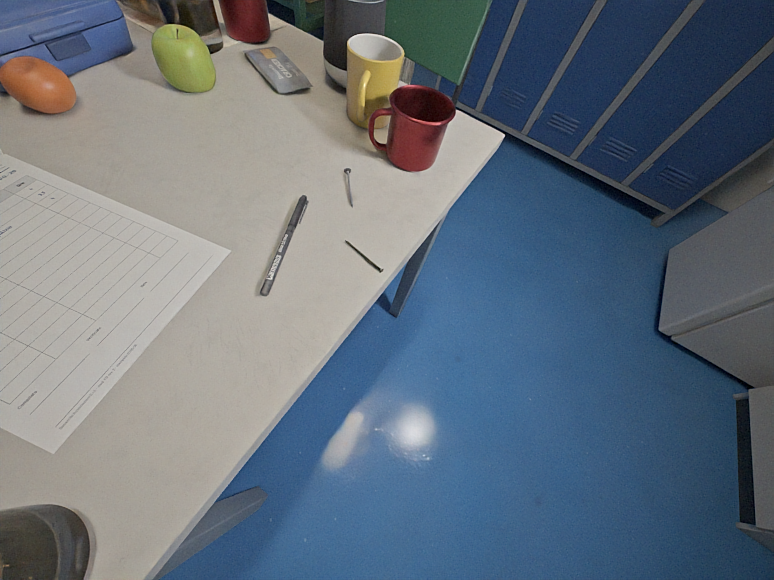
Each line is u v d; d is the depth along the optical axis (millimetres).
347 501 832
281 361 277
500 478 918
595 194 1714
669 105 1292
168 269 304
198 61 419
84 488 213
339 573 757
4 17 355
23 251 290
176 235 324
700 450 1057
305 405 937
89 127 385
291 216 363
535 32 1368
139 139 388
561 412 1050
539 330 1204
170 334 274
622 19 1198
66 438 225
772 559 920
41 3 378
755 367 1120
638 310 1333
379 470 881
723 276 1099
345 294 321
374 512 829
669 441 1057
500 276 1311
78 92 414
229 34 539
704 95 1217
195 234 330
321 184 397
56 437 224
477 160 475
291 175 397
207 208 350
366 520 818
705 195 1827
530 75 1487
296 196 380
